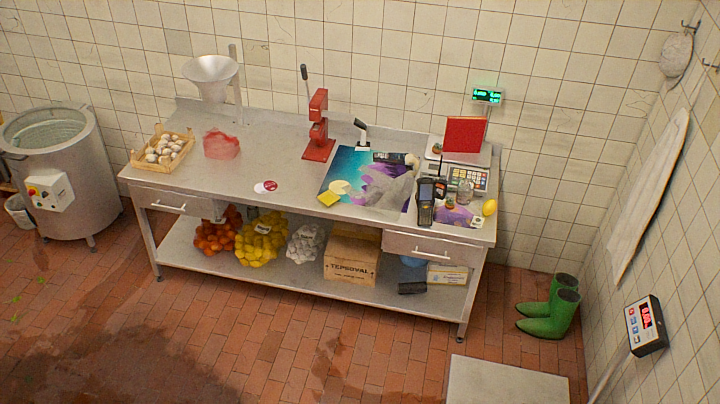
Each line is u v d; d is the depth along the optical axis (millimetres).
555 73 2720
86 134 3187
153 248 3249
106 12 3071
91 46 3240
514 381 2870
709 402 1757
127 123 3561
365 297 3129
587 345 3084
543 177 3117
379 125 3142
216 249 3281
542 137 2959
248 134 3174
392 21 2738
